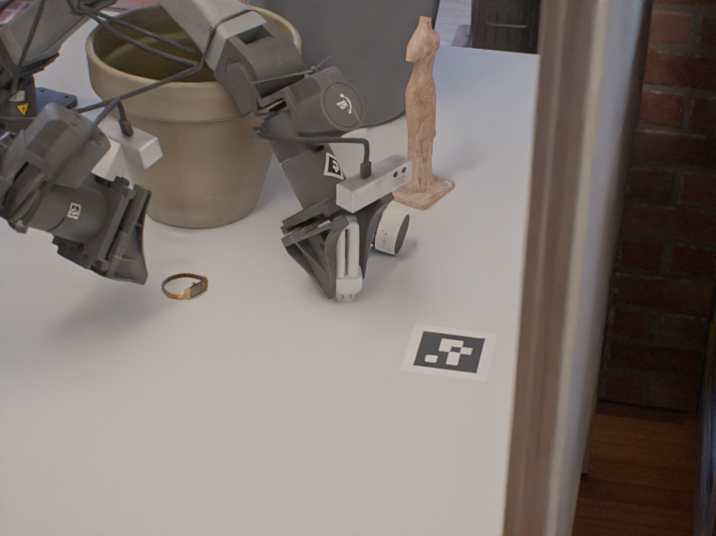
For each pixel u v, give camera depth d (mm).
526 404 1032
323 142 1705
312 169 1750
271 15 1976
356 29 2077
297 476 1566
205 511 1520
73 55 2380
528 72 2355
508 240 1950
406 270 1888
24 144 1583
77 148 1568
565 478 1145
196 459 1585
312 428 1630
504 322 1799
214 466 1577
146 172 1912
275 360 1730
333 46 2092
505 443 1615
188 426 1630
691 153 2632
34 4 1982
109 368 1713
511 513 1079
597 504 2679
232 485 1553
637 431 2849
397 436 1622
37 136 1574
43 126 1570
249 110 1750
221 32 1747
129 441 1608
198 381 1695
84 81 2306
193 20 1782
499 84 2319
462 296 1843
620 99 1320
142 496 1537
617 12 1017
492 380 1705
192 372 1709
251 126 1873
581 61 906
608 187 1295
